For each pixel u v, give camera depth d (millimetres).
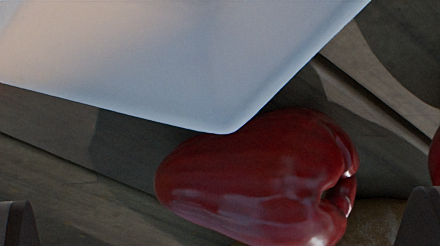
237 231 271
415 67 263
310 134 258
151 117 198
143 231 392
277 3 175
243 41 190
